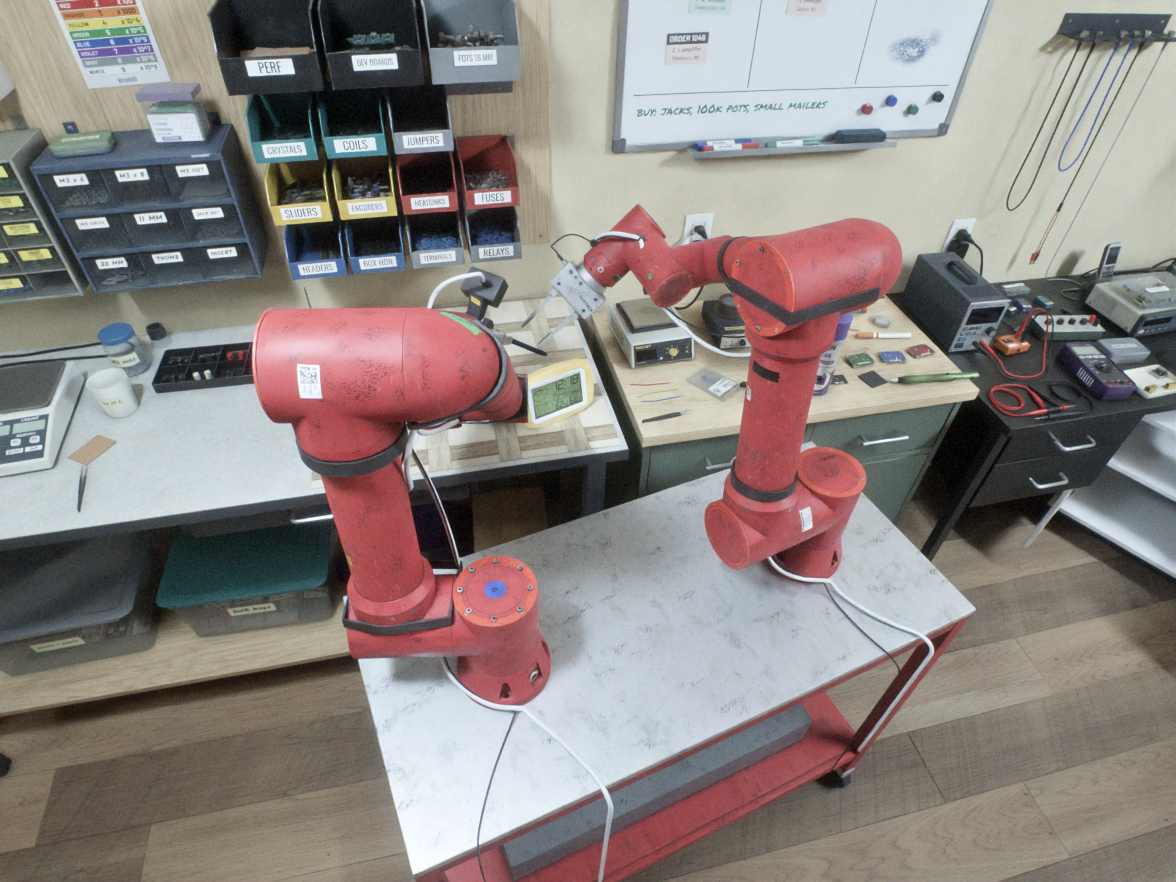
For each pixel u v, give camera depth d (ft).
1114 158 5.973
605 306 5.859
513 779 3.183
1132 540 7.232
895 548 4.220
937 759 5.923
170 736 5.886
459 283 5.396
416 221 4.894
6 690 5.420
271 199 4.130
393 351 2.126
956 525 7.851
